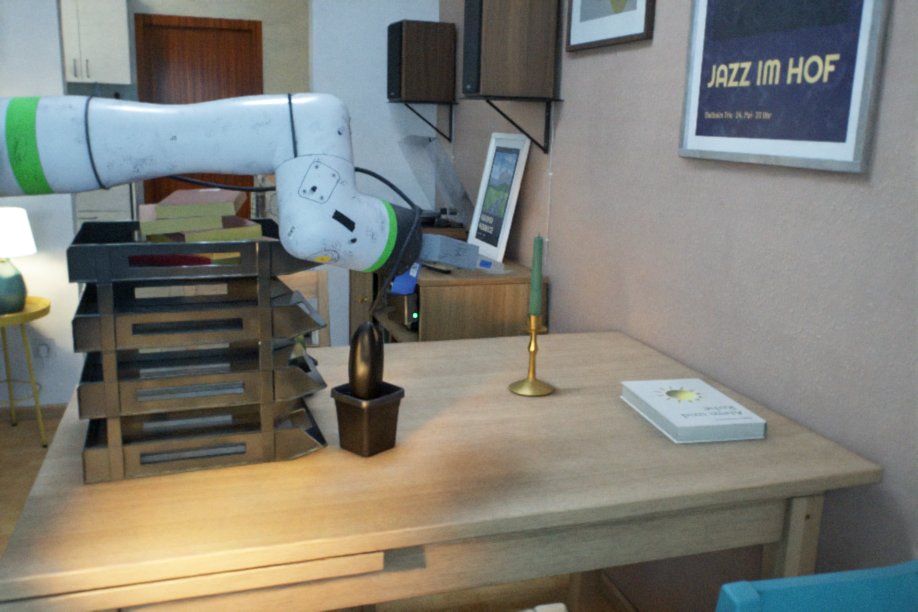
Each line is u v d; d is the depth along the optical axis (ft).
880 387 4.215
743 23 5.100
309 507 3.511
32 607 2.959
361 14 11.154
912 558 4.064
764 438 4.441
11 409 10.642
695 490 3.781
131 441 4.132
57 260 10.661
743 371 5.283
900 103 4.026
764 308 5.061
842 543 4.512
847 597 2.405
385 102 11.509
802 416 4.776
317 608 3.541
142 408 3.701
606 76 6.882
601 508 3.622
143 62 23.158
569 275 7.727
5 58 9.995
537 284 4.961
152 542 3.189
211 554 3.122
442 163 11.584
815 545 4.288
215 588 3.156
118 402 3.640
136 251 3.550
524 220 8.744
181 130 3.356
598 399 4.993
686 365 5.907
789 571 4.272
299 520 3.395
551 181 8.037
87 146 3.251
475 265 3.886
